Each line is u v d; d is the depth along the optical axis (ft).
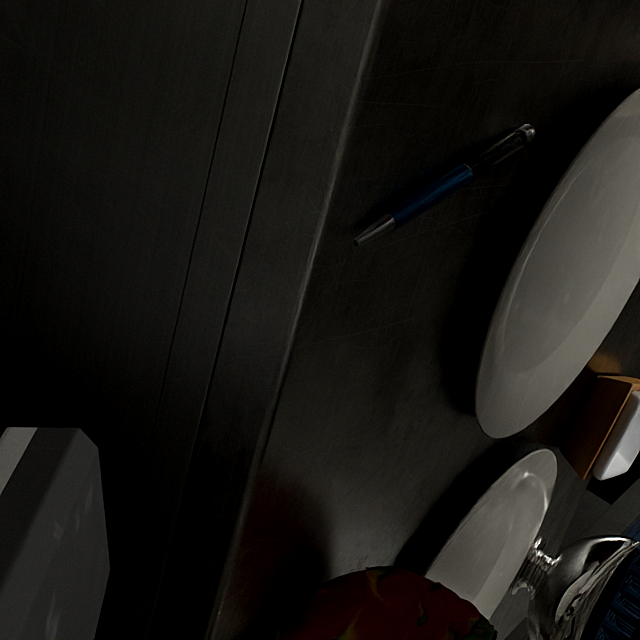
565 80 1.798
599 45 1.849
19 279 1.787
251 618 1.788
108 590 1.844
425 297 1.747
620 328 2.985
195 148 1.490
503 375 2.220
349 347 1.601
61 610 0.298
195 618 1.695
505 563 3.063
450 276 1.792
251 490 1.563
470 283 1.883
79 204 1.657
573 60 1.785
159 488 1.693
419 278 1.691
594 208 2.208
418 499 2.223
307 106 1.337
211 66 1.438
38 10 1.609
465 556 2.700
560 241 2.128
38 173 1.696
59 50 1.603
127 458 1.732
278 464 1.591
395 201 1.498
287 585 1.850
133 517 1.758
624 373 3.316
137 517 1.742
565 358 2.531
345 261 1.461
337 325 1.533
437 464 2.216
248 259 1.453
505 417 2.308
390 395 1.824
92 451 0.338
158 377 1.644
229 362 1.520
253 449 1.532
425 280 1.715
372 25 1.257
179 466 1.654
